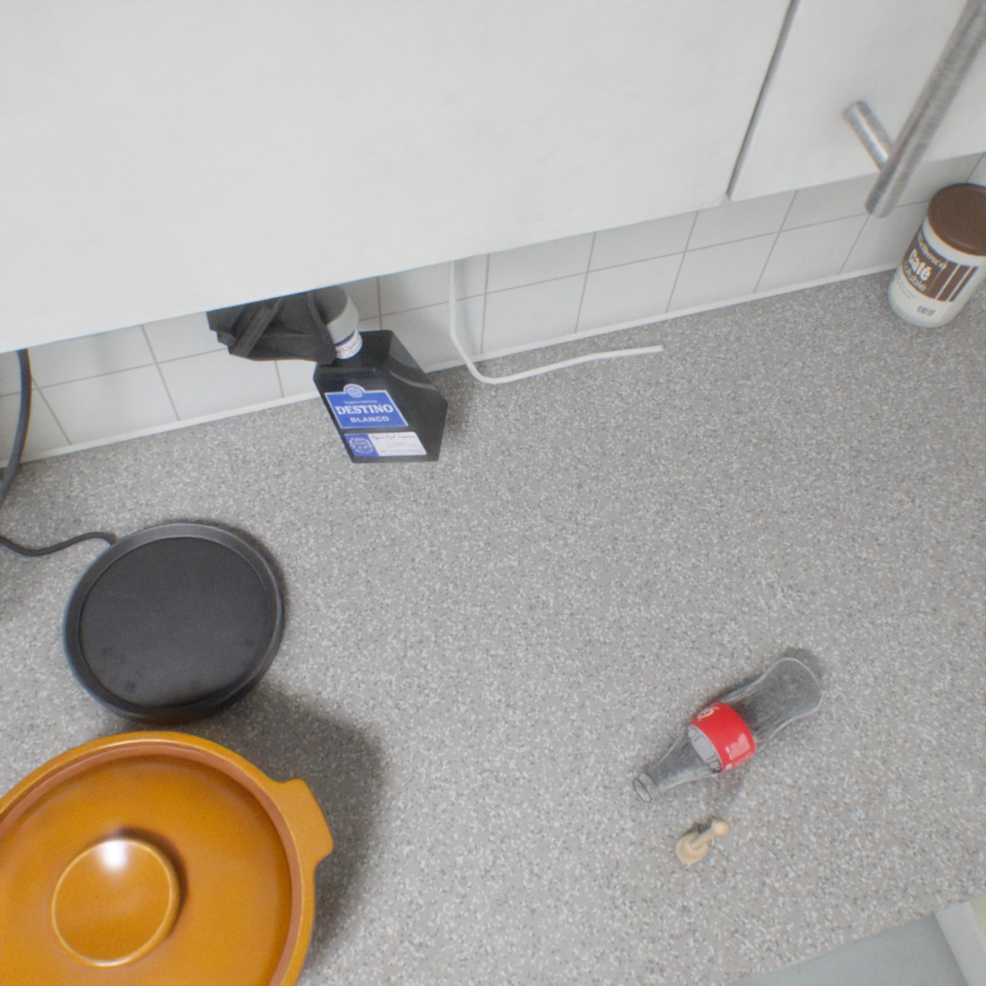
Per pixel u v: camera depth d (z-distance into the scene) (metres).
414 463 1.011
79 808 0.698
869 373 1.089
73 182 0.360
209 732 0.880
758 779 0.886
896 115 0.460
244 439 1.013
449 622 0.937
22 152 0.344
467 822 0.857
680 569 0.973
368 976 0.801
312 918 0.693
